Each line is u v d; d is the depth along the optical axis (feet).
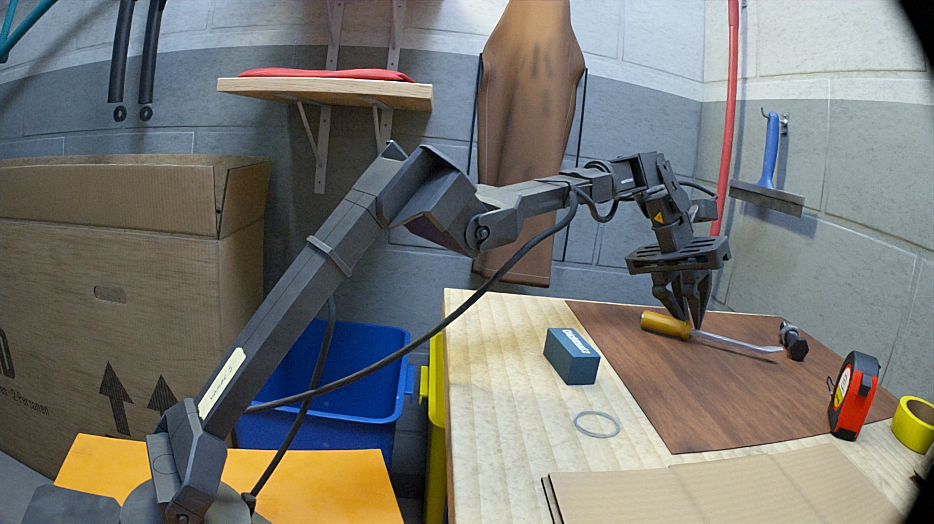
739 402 1.340
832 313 1.895
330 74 2.276
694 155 3.578
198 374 2.832
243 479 1.622
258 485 1.233
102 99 3.349
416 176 1.126
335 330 3.798
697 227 3.546
